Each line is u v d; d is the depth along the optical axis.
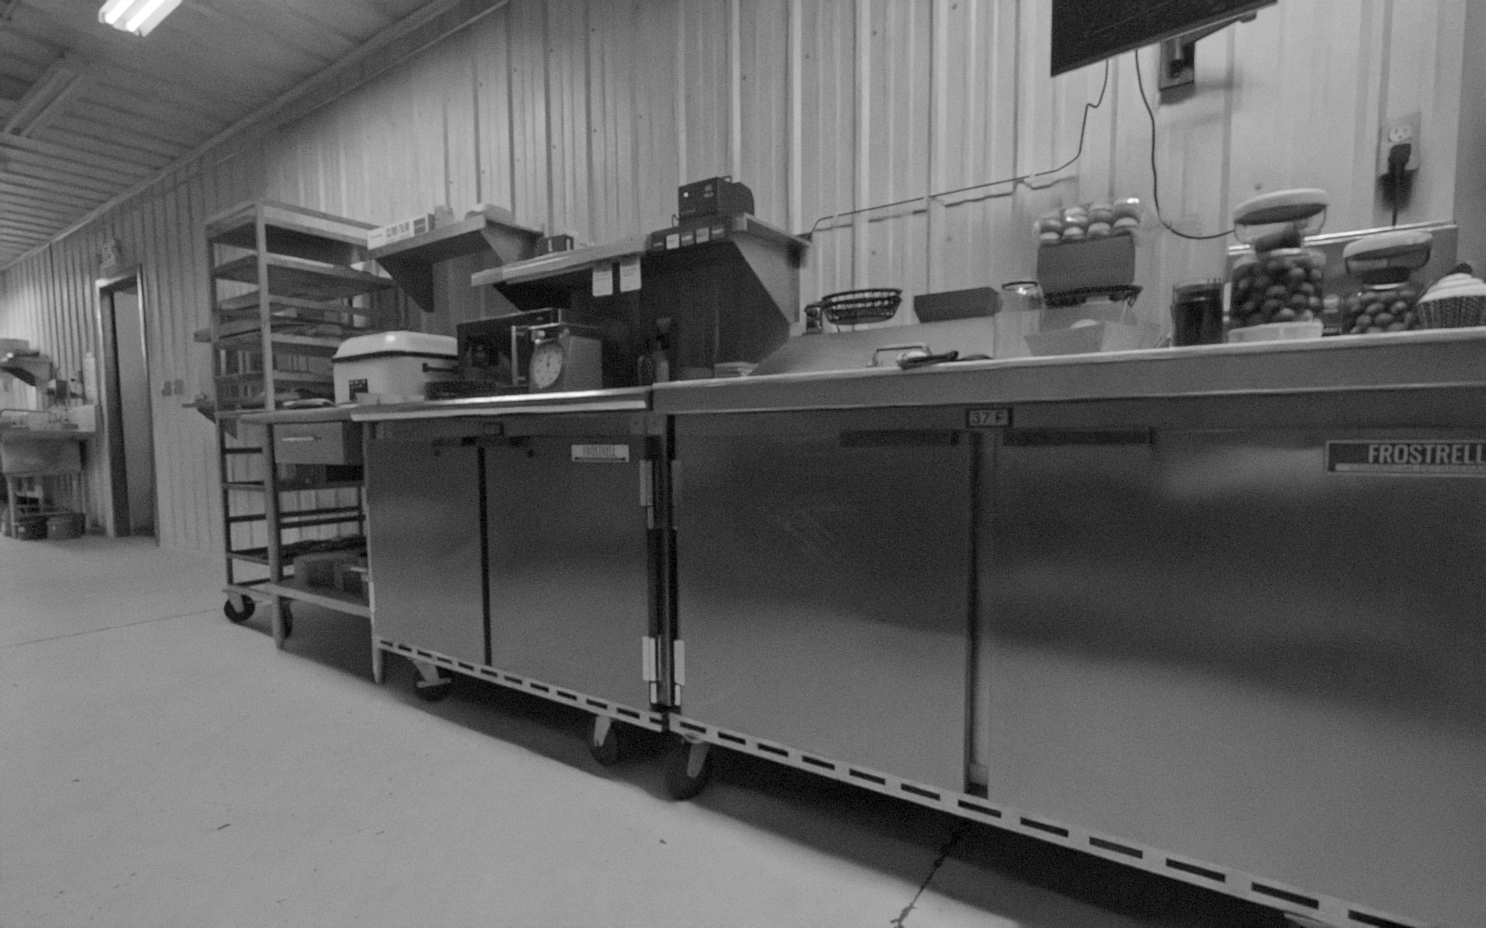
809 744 1.430
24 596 3.945
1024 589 1.174
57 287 6.942
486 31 3.083
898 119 2.073
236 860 1.434
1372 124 1.484
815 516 1.389
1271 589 0.987
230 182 4.589
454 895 1.316
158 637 3.084
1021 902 1.279
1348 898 0.960
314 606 3.630
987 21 1.915
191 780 1.776
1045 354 1.145
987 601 1.257
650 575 1.637
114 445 6.303
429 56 3.321
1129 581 1.086
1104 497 1.098
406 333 2.823
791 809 1.606
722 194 1.999
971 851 1.437
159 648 2.919
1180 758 1.062
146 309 5.572
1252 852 1.019
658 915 1.255
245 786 1.742
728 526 1.510
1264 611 0.993
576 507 1.744
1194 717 1.049
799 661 1.431
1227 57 1.625
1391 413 0.940
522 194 3.020
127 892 1.336
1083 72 1.792
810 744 1.429
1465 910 0.895
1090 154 1.798
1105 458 1.094
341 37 3.462
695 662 1.586
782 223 2.314
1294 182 1.574
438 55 3.262
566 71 2.826
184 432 5.328
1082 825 1.146
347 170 3.798
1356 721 0.944
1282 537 0.976
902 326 1.808
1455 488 0.876
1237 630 1.012
